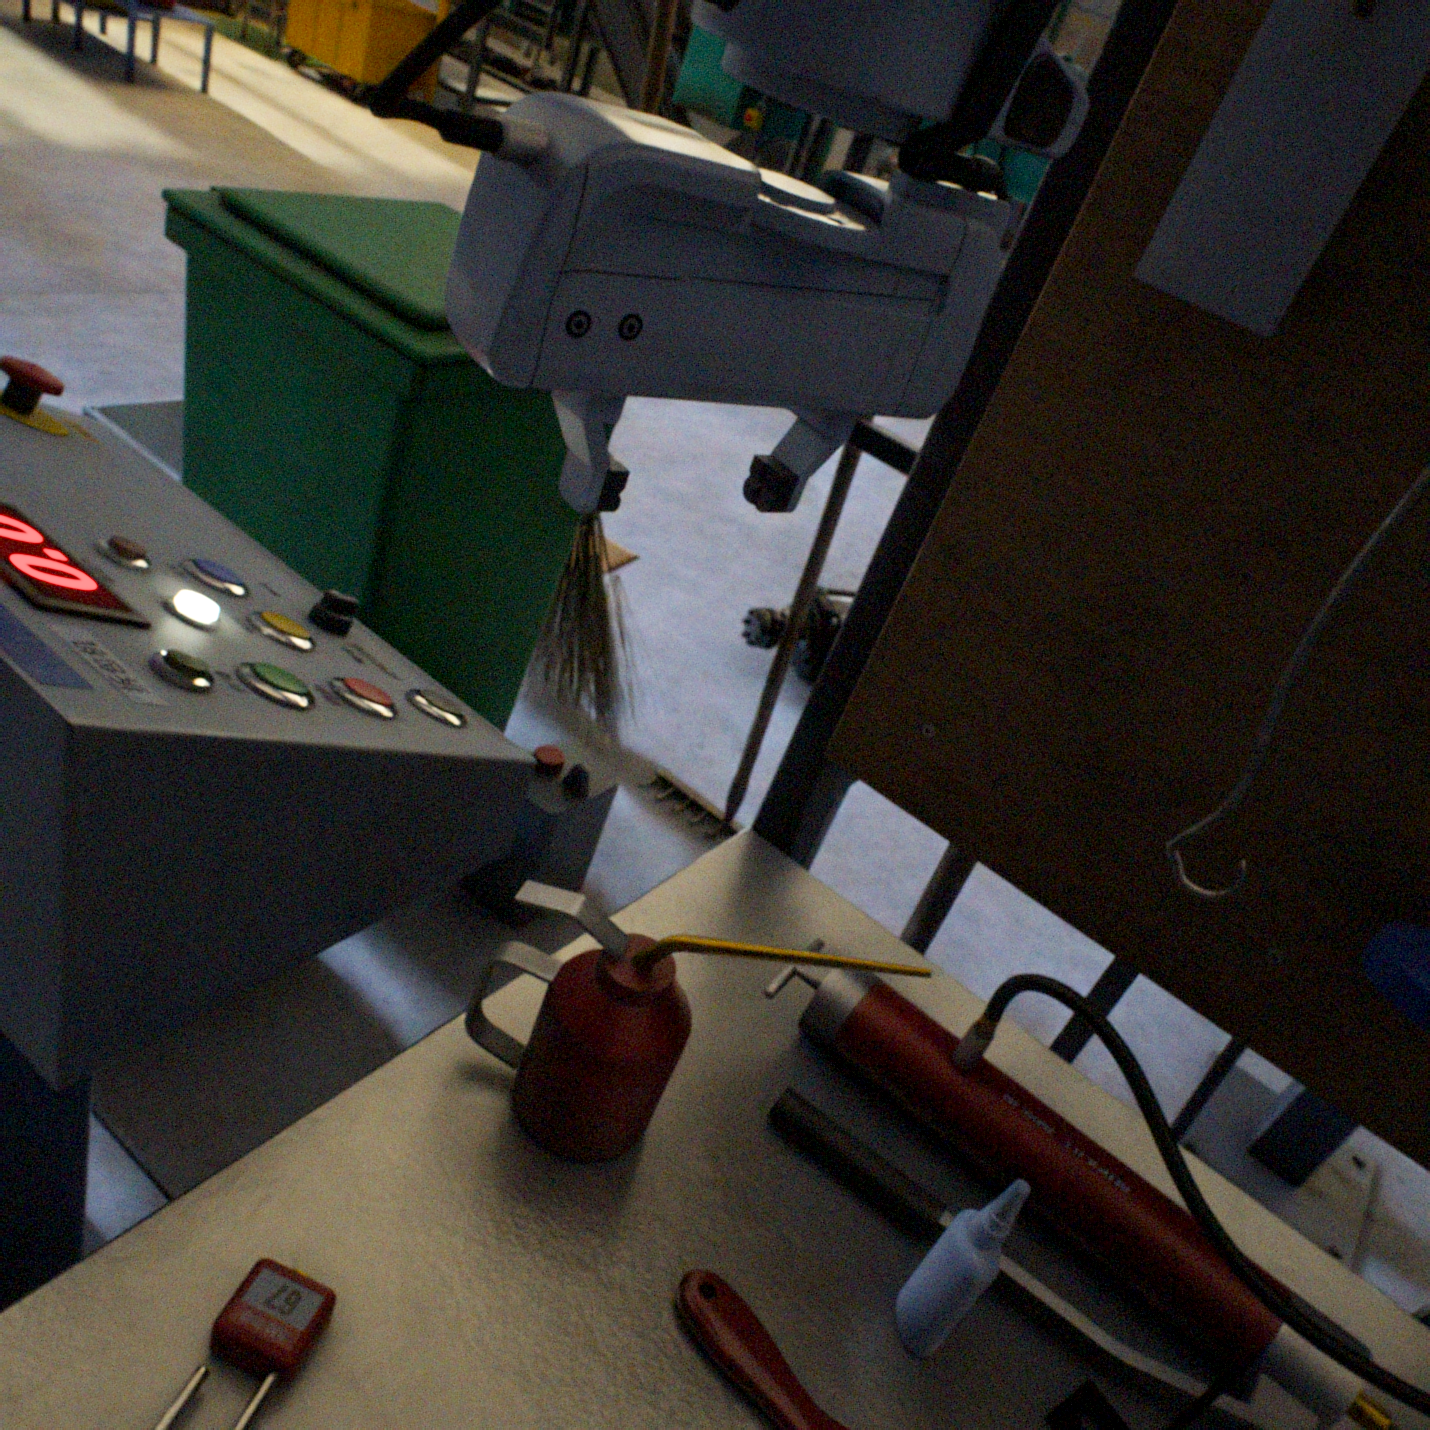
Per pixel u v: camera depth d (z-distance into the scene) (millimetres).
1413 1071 669
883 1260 647
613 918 796
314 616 766
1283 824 670
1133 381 647
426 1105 634
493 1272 571
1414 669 610
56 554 598
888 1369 596
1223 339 616
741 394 391
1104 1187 671
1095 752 722
